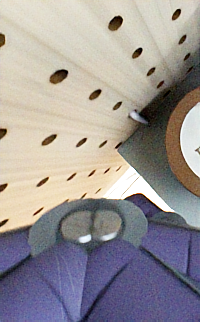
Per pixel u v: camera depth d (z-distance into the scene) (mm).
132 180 453
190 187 119
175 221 120
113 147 162
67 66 76
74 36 70
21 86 67
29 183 106
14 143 81
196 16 127
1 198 97
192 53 160
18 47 59
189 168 122
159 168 161
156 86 149
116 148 169
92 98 102
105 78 98
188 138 126
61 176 128
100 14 72
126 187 453
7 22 52
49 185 124
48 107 82
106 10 73
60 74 80
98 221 55
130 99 131
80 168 141
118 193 430
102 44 82
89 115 108
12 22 53
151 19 95
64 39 68
